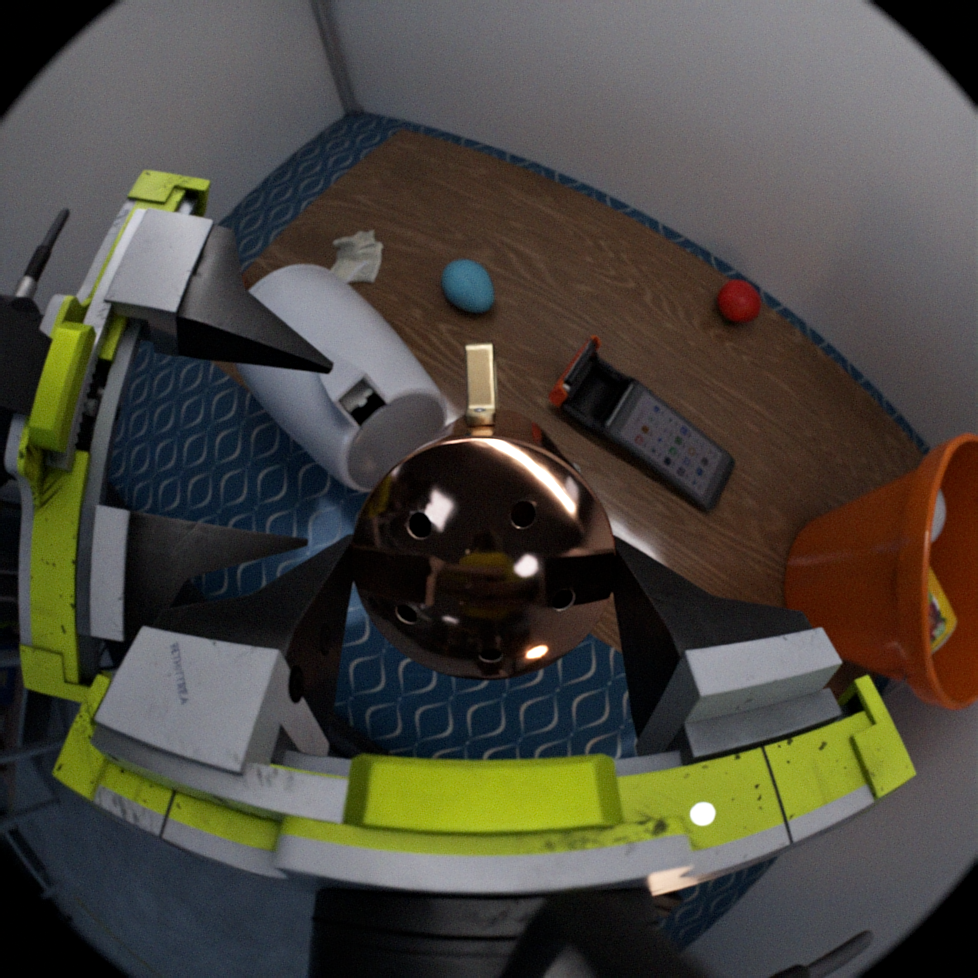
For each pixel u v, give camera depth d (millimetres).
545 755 463
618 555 127
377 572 123
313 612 97
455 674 135
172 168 446
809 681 73
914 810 248
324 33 448
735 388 539
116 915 879
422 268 577
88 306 94
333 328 354
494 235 586
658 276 571
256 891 1038
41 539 85
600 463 524
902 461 517
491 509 115
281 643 82
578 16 312
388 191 610
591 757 52
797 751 65
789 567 479
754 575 495
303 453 533
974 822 137
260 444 536
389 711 476
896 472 514
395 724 473
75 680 85
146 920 912
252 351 138
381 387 333
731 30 231
